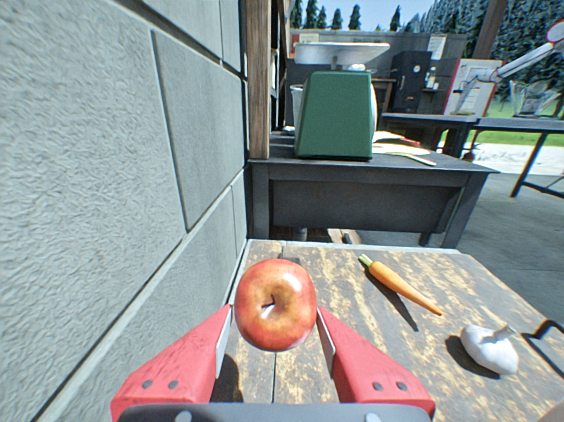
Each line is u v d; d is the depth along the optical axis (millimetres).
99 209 124
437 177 510
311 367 284
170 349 119
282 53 1418
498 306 380
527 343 317
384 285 422
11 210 83
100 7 117
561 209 2379
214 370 122
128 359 153
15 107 83
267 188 541
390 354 301
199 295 283
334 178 525
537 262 1486
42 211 94
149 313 176
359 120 483
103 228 128
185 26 212
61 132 101
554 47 1274
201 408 81
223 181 366
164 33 186
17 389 87
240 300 158
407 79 2429
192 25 226
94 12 114
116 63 131
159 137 180
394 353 302
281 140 852
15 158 84
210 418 78
